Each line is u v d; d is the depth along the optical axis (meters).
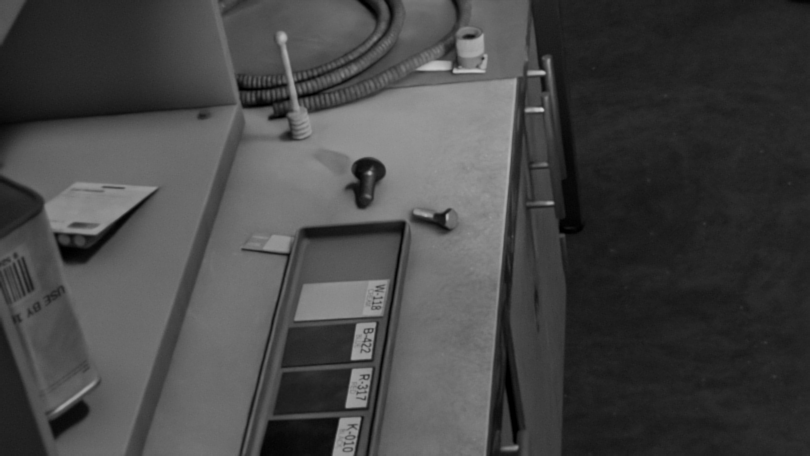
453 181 1.591
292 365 1.398
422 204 1.568
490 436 1.305
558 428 2.309
